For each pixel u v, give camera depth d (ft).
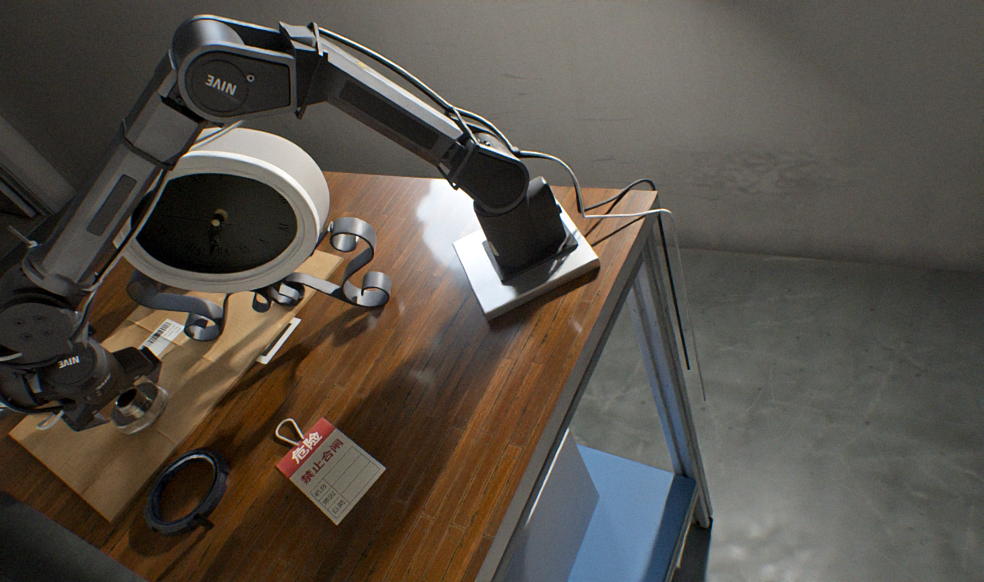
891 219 5.128
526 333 2.404
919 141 4.586
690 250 6.271
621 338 5.879
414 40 5.854
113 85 8.722
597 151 5.877
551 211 2.466
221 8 6.668
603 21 4.920
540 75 5.531
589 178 6.165
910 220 5.067
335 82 1.902
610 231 2.599
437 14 5.535
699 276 6.034
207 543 2.290
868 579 4.110
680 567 4.502
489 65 5.690
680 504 3.996
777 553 4.361
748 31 4.514
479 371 2.364
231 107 1.776
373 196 3.349
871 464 4.521
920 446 4.496
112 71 8.473
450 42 5.692
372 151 7.318
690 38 4.727
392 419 2.360
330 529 2.154
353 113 1.989
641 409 5.358
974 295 5.056
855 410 4.788
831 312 5.354
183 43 1.766
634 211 2.625
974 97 4.251
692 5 4.546
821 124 4.789
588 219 2.687
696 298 5.887
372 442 2.324
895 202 5.006
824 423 4.801
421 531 2.036
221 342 2.967
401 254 2.963
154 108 1.769
